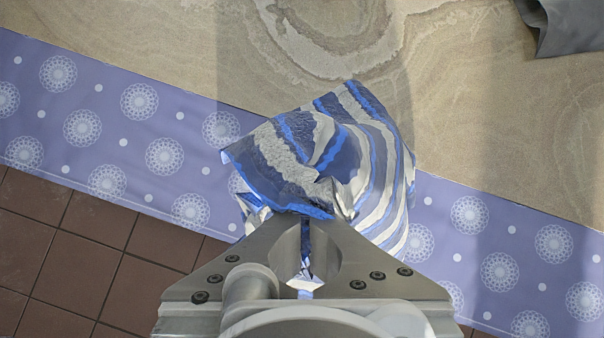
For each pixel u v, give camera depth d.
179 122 0.334
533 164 0.333
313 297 0.109
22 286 1.036
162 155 0.331
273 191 0.175
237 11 0.342
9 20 0.338
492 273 0.326
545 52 0.329
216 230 0.326
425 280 0.117
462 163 0.332
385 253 0.135
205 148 0.333
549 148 0.335
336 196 0.183
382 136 0.256
